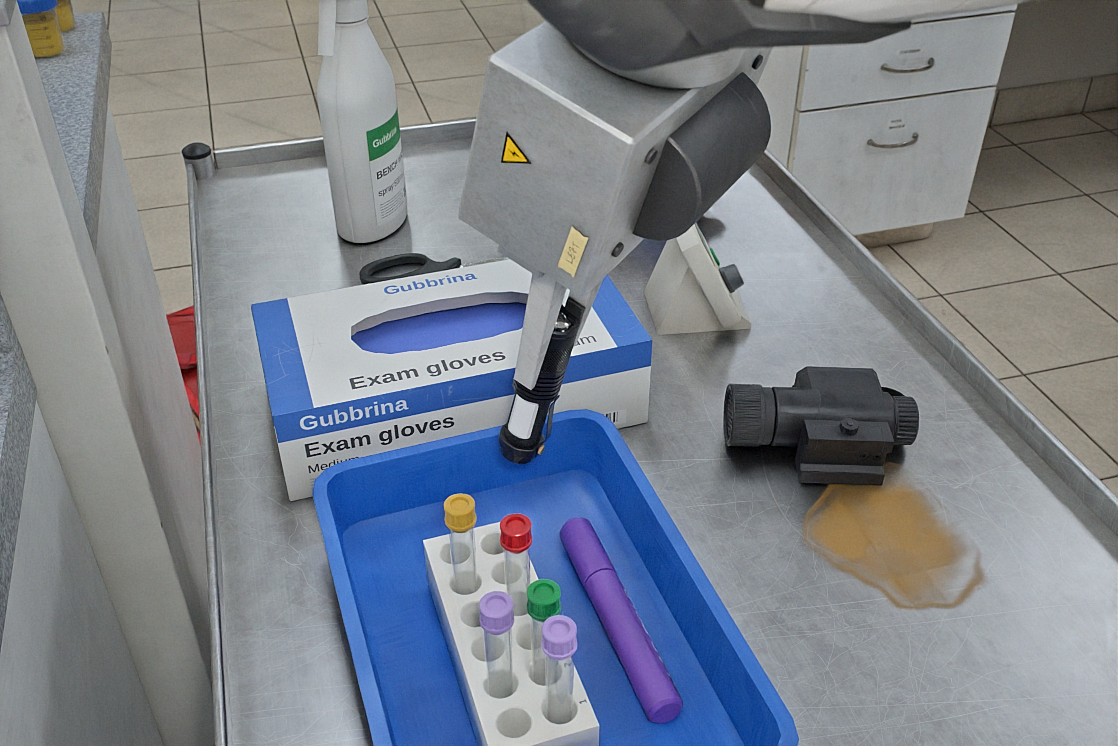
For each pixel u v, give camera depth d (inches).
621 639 22.04
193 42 142.33
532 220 16.30
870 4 9.80
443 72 134.67
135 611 35.59
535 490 26.51
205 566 54.73
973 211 106.84
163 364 52.46
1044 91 121.43
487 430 25.71
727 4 8.36
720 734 21.11
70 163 37.07
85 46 45.51
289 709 21.68
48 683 25.90
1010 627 23.33
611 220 15.60
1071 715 21.61
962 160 92.98
